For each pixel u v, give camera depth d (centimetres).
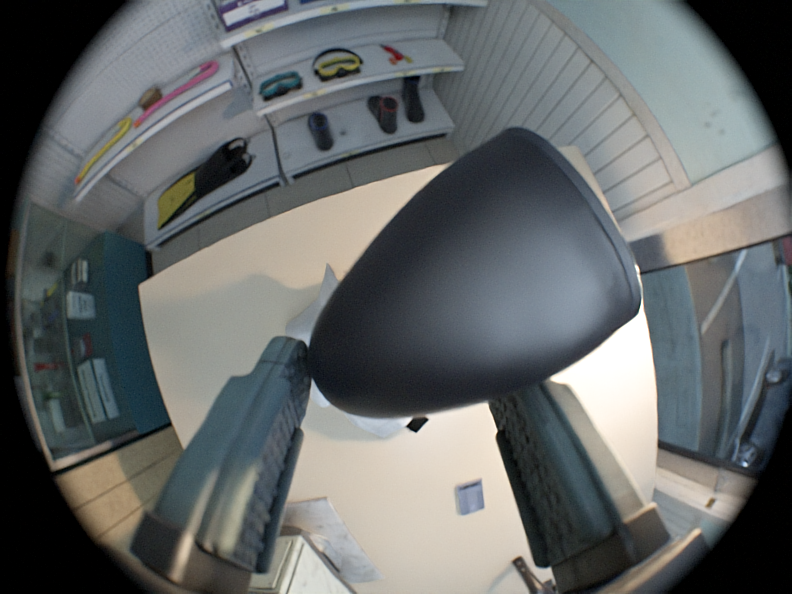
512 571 40.4
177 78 55.9
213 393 41.0
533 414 5.8
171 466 71.0
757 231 20.4
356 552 38.0
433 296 5.6
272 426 5.1
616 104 42.8
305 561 26.2
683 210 37.0
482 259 5.4
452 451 44.2
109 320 68.1
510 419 7.4
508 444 7.1
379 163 131.3
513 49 63.1
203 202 105.9
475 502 42.6
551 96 62.0
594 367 49.0
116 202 91.4
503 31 61.0
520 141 5.4
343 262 46.6
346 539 38.4
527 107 74.4
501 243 5.3
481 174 5.5
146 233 100.3
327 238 46.9
